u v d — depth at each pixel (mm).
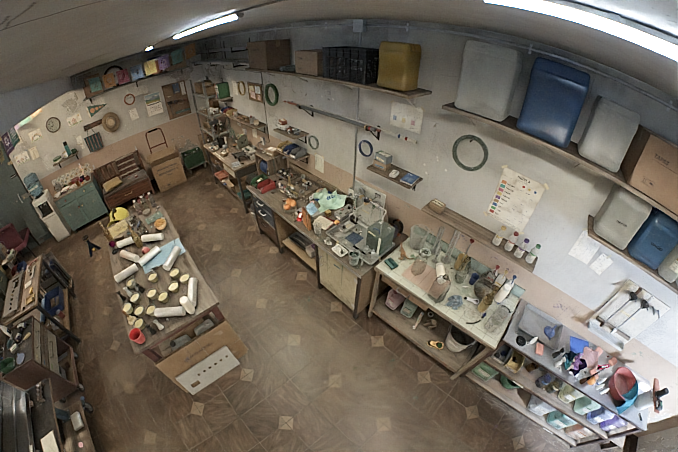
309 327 2482
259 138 3719
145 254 2078
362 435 1663
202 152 4826
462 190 1784
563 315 1477
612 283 1113
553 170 1229
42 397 954
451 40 1315
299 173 3272
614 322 1130
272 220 2958
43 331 1413
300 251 3013
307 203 2777
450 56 1377
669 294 779
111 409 1511
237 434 1609
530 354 1353
